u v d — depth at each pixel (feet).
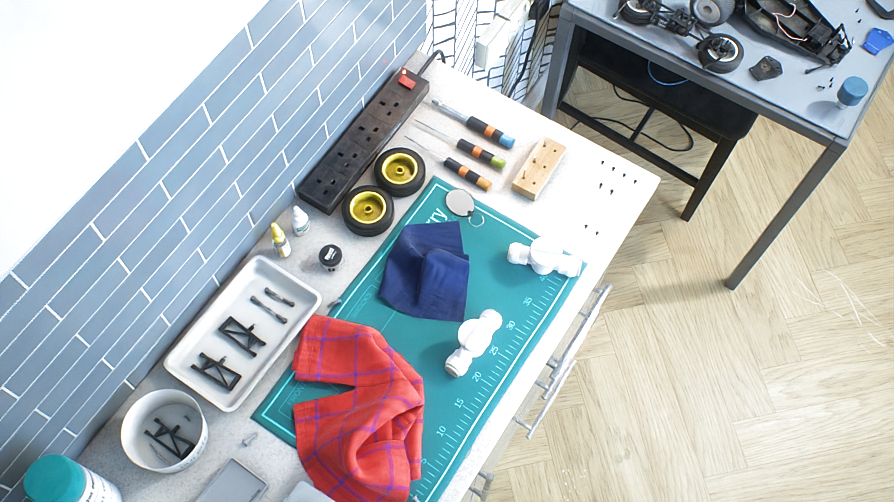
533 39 6.884
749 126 6.827
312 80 4.340
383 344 4.431
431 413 4.335
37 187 3.017
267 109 4.098
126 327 4.011
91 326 3.751
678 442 7.227
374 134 4.946
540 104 8.698
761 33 5.966
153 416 4.334
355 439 4.020
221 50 3.539
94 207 3.337
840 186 8.278
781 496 7.035
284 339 4.507
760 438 7.240
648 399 7.385
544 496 7.041
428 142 5.038
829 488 7.061
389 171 4.917
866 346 7.584
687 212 7.990
